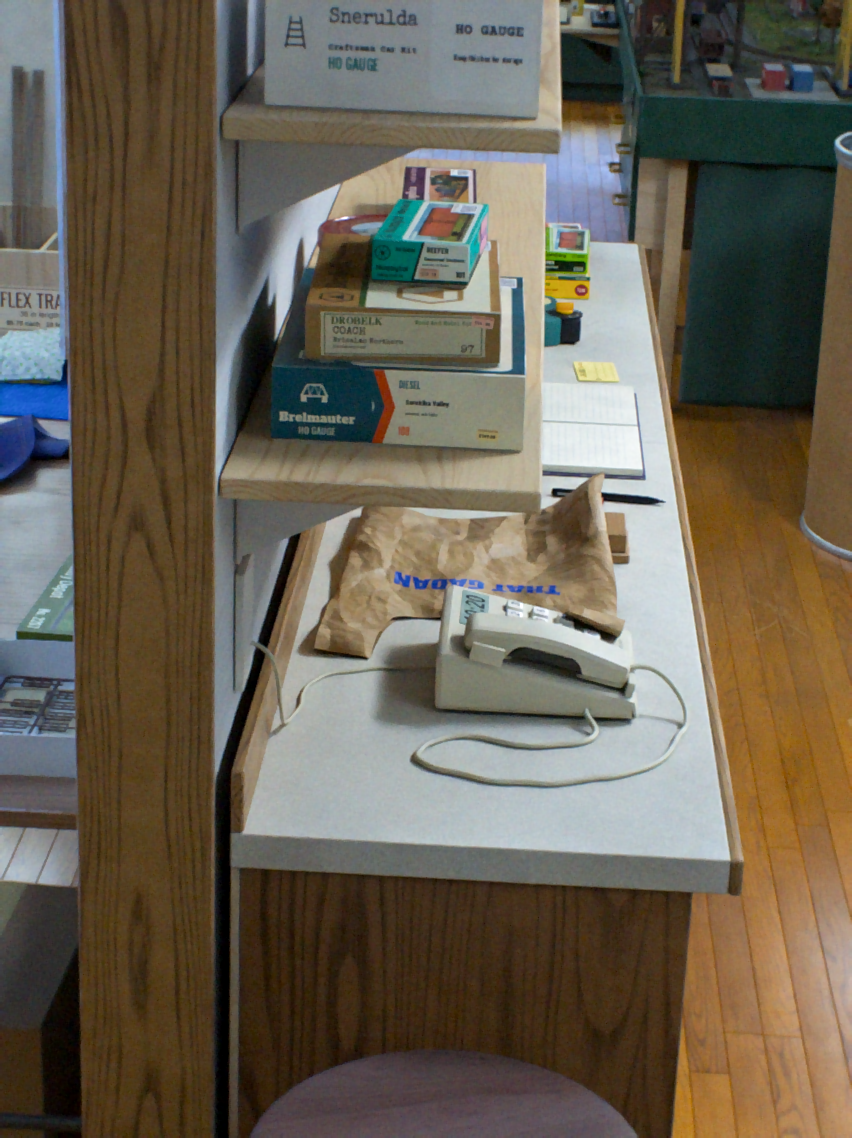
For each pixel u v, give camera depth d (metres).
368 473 2.000
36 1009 3.098
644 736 2.292
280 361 2.058
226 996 2.245
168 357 1.860
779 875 3.961
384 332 2.052
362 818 2.108
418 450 2.063
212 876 2.020
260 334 2.254
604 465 3.034
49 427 3.616
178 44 1.774
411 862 2.073
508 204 3.039
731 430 6.317
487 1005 2.124
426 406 2.053
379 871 2.078
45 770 2.481
